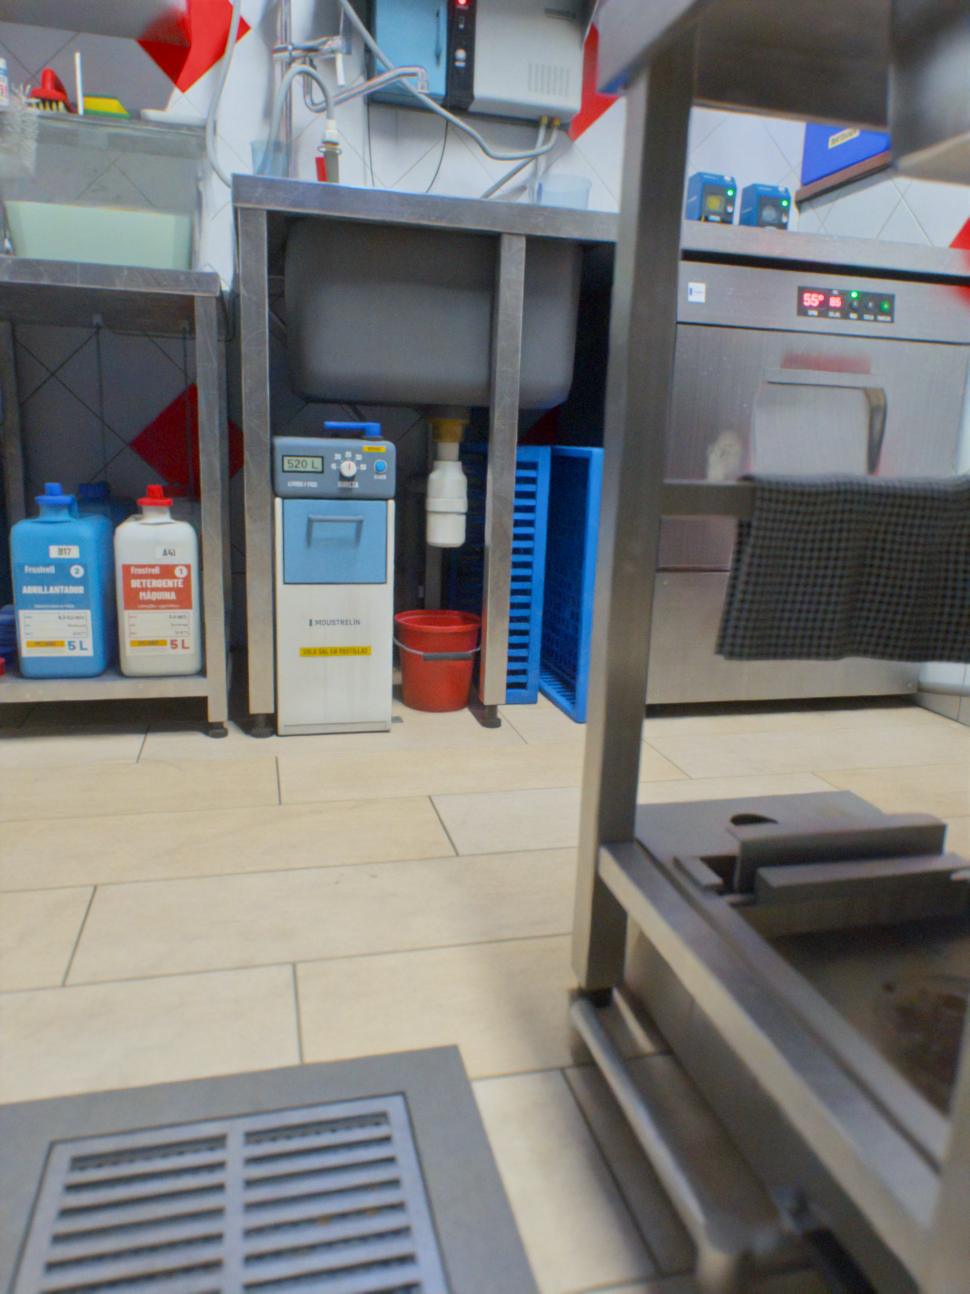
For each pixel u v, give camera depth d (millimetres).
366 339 1500
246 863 1105
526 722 1692
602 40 713
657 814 883
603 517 767
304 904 1015
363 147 2002
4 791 1290
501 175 2085
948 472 1755
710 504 764
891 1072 530
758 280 1585
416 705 1734
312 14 1920
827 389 1681
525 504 1712
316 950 927
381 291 1487
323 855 1134
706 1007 617
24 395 1949
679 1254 596
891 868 725
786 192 2180
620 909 828
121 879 1055
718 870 797
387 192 1387
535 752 1533
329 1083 734
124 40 1848
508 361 1505
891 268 1621
